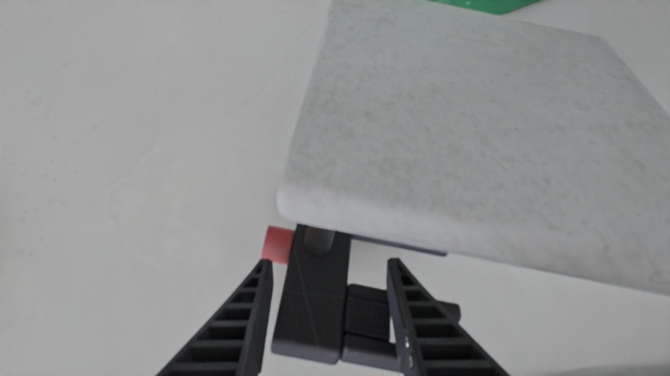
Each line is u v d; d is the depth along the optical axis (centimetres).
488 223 10.4
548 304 25.6
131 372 25.2
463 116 13.6
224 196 25.6
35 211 25.5
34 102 25.7
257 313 16.1
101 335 25.3
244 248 25.5
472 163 11.9
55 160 25.6
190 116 25.8
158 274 25.4
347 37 16.3
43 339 25.2
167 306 25.4
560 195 11.5
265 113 25.8
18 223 25.4
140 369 25.3
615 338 25.6
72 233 25.5
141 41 25.9
